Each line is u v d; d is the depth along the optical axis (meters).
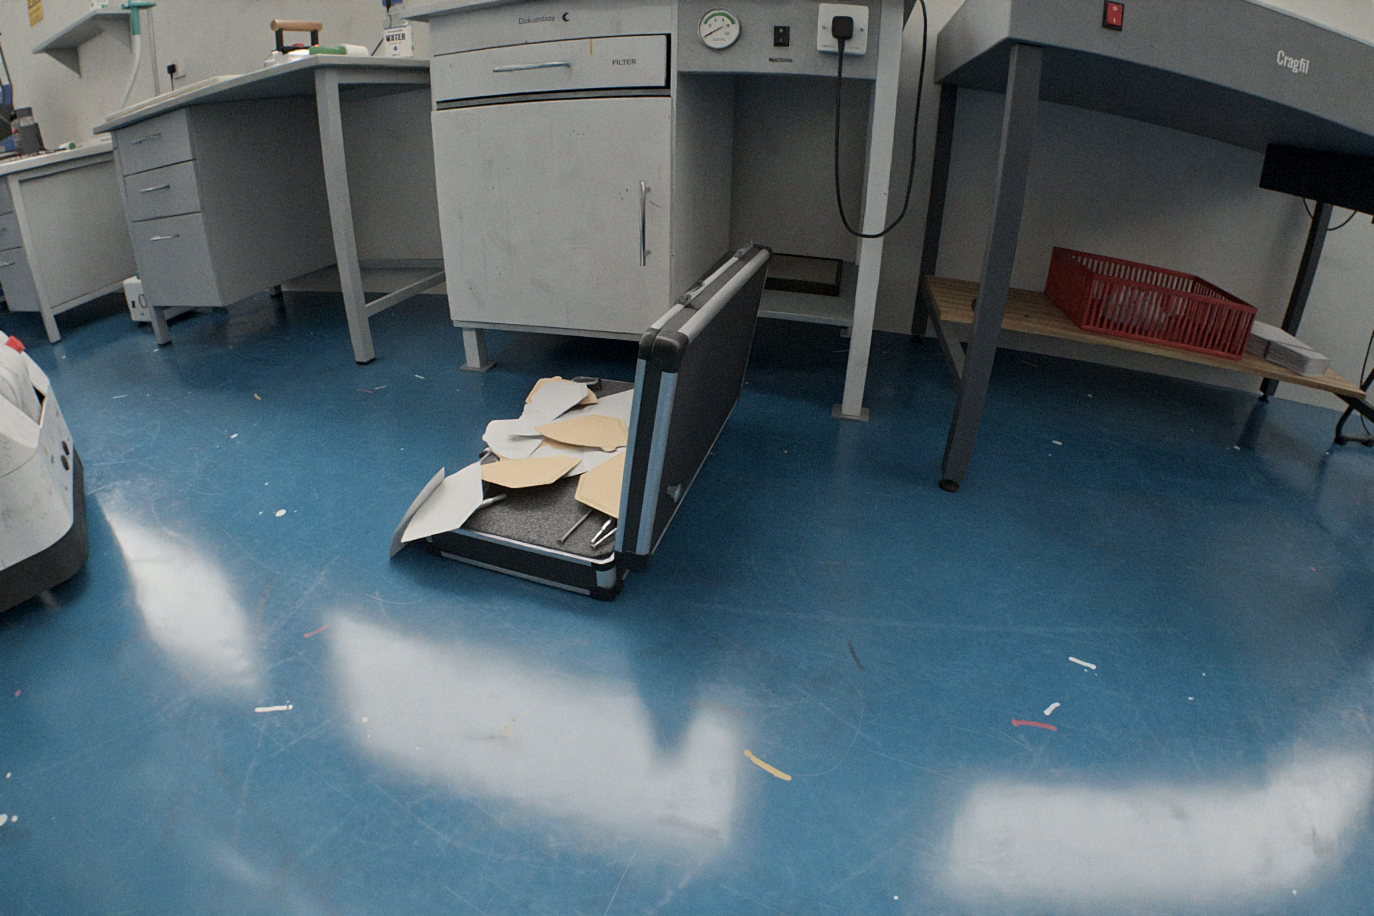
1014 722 0.626
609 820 0.531
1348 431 1.368
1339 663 0.631
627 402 1.122
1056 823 0.508
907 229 1.676
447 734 0.603
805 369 1.535
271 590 0.770
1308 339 1.453
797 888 0.473
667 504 0.790
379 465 1.084
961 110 1.478
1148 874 0.441
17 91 2.116
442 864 0.472
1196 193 1.387
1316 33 0.531
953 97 1.404
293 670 0.651
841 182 1.658
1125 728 0.600
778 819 0.537
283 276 1.789
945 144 1.469
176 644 0.654
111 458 1.062
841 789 0.565
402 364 1.528
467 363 1.490
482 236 1.279
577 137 1.131
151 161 1.371
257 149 1.556
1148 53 0.633
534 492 0.897
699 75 1.193
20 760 0.443
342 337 1.731
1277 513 0.986
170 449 1.107
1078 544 0.918
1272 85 0.591
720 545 0.917
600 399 1.136
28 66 2.019
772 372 1.510
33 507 0.606
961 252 1.667
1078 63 0.754
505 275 1.313
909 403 1.378
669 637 0.752
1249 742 0.551
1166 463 1.162
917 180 1.602
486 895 0.452
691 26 0.996
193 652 0.648
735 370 1.044
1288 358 1.189
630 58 1.035
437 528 0.806
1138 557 0.883
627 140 1.115
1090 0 0.624
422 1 1.621
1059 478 1.101
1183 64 0.624
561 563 0.792
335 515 0.940
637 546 0.738
